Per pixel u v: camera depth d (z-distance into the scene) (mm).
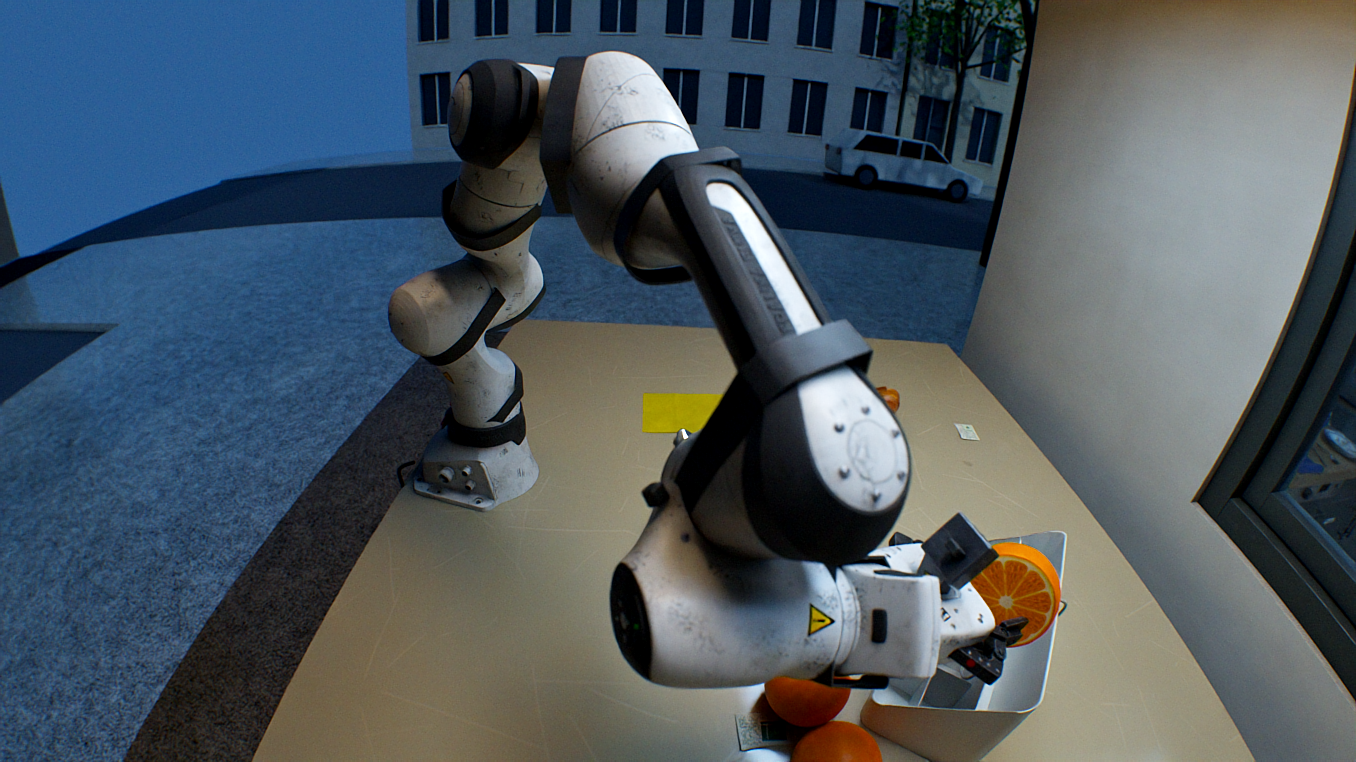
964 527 350
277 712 435
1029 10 4431
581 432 997
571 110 355
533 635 602
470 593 645
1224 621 567
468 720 488
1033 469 962
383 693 495
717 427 273
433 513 768
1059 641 600
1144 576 777
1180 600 675
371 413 2459
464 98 387
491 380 722
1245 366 596
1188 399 722
